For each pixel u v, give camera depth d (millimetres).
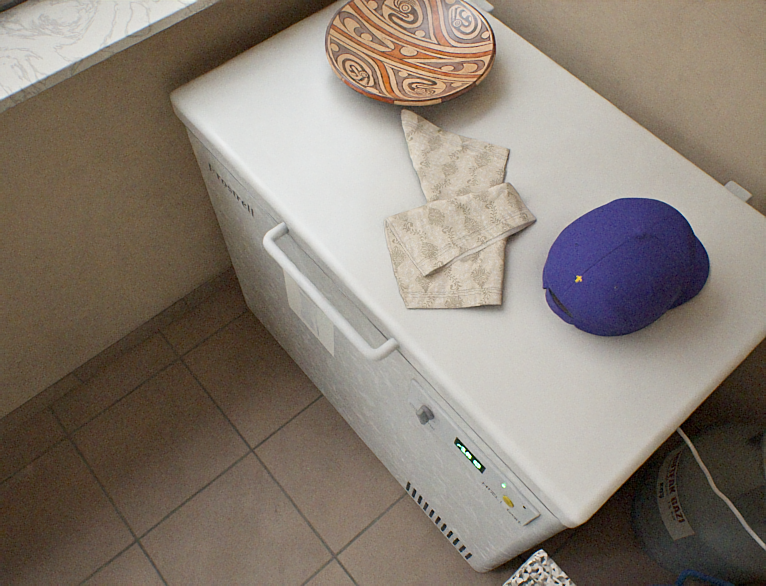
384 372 1117
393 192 1040
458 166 1058
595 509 822
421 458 1276
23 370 1573
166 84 1258
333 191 1039
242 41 1311
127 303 1664
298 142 1085
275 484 1653
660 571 1571
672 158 1081
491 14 1280
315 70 1162
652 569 1573
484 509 1134
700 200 1042
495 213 1005
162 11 1051
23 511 1613
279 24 1346
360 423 1549
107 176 1321
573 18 1213
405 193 1039
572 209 1029
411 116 1086
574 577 1562
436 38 1170
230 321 1866
